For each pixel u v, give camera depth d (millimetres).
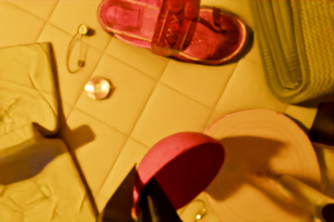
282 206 220
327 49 164
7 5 250
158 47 189
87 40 248
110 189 240
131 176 117
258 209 220
